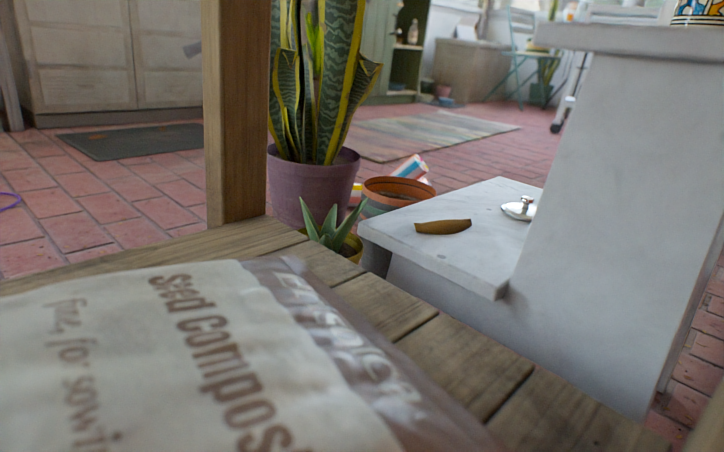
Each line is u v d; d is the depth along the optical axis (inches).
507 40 172.77
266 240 20.79
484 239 21.73
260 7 19.41
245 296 13.24
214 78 19.62
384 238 21.31
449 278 19.05
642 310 14.61
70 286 12.92
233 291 13.34
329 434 9.02
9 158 55.97
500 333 18.72
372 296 17.16
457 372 13.60
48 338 10.02
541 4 219.81
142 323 10.96
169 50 78.91
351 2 30.15
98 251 36.48
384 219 22.94
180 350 10.27
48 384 8.67
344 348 12.25
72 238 38.11
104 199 46.60
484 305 18.99
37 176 51.01
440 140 88.47
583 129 14.67
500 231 22.86
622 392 15.65
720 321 35.18
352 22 30.90
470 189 29.05
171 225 42.29
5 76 64.33
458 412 11.73
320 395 10.13
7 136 64.92
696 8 20.35
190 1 78.52
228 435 8.41
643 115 13.40
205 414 8.72
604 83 13.95
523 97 172.96
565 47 13.86
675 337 14.13
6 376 8.83
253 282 14.52
